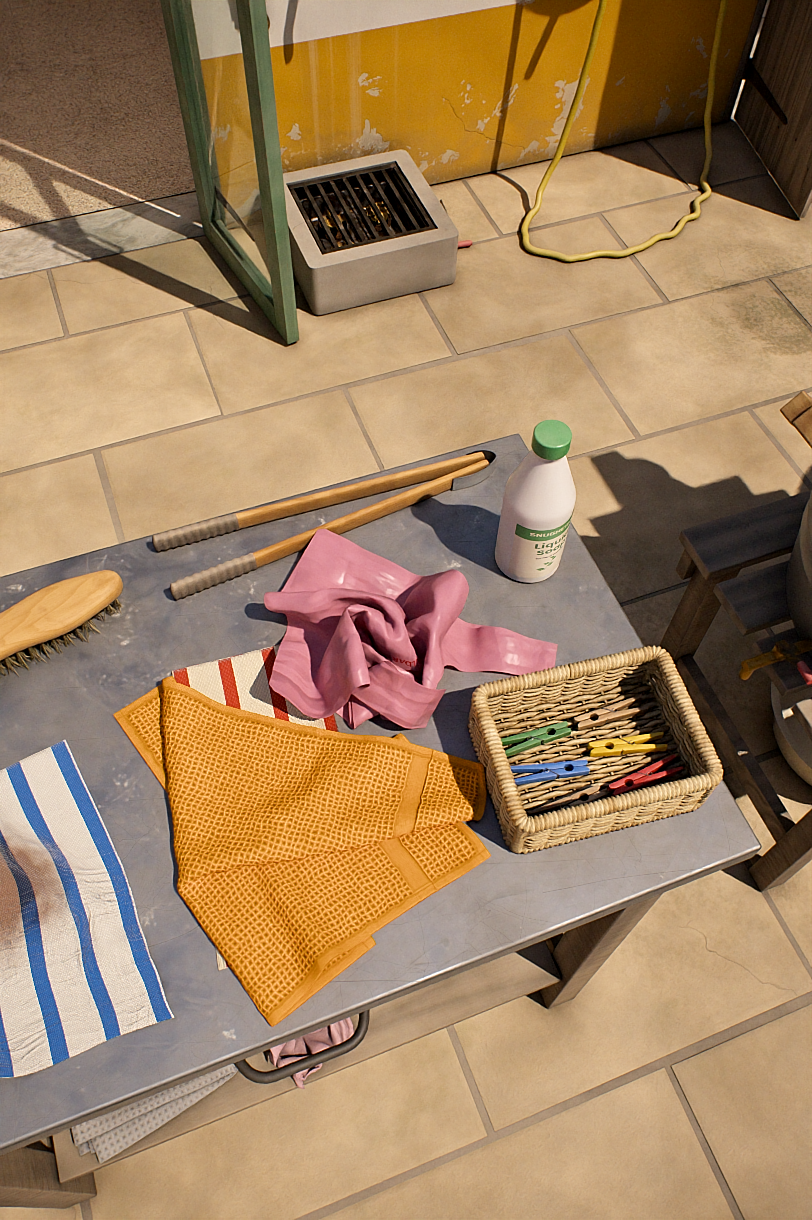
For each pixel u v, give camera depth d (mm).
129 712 945
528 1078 1519
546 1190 1438
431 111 2593
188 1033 792
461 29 2439
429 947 831
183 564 1046
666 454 2234
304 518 1082
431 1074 1521
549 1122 1487
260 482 2171
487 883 862
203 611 1014
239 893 843
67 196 2726
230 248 2485
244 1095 1321
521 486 932
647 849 881
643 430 2274
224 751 916
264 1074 854
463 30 2443
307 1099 1499
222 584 1033
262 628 1003
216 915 832
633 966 1614
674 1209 1427
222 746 919
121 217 2678
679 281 2564
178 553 1054
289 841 856
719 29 2600
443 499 1100
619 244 2650
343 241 2569
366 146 2607
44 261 2572
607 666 911
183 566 1045
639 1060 1535
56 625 948
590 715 934
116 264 2569
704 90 2857
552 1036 1553
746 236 2672
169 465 2194
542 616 1016
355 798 891
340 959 819
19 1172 1138
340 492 1076
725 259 2617
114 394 2311
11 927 835
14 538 2077
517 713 947
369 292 2462
